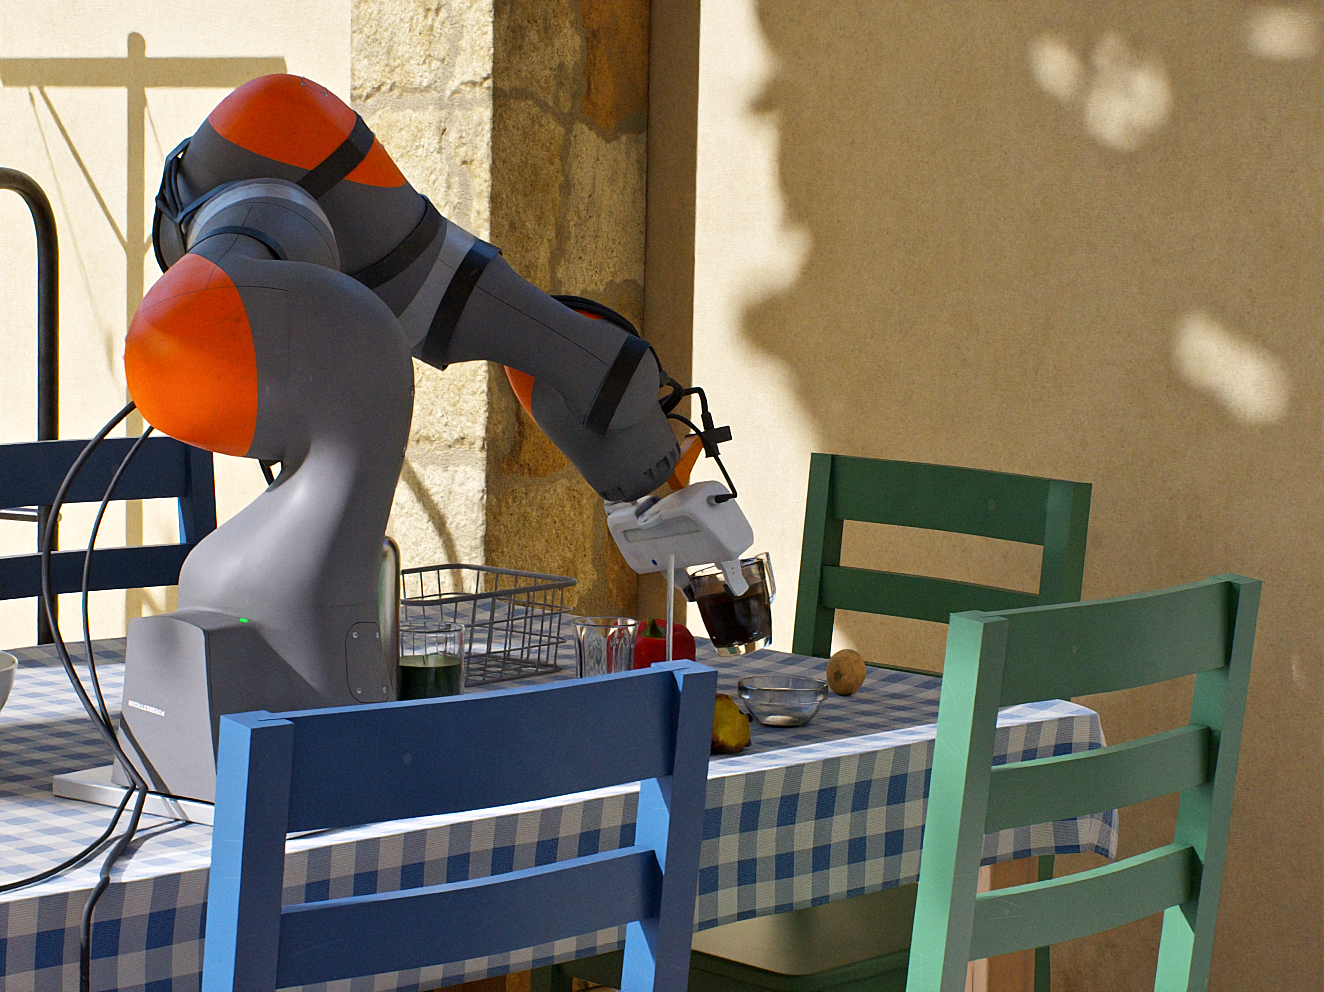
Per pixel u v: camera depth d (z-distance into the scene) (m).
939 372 4.191
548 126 4.404
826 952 3.505
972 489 3.797
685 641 3.366
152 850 2.589
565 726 2.234
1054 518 3.685
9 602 5.753
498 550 4.411
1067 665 2.680
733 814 2.908
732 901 2.922
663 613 4.579
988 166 4.113
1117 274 3.979
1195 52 3.877
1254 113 3.823
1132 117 3.949
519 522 4.433
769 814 2.944
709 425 3.346
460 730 2.170
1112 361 3.993
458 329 3.168
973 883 2.648
